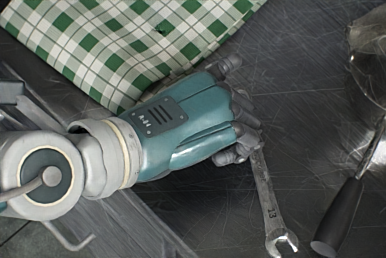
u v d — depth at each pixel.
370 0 1.024
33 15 0.993
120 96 0.954
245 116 0.852
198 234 0.938
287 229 0.934
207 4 1.012
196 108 0.832
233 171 0.960
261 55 1.002
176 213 0.945
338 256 0.932
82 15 0.991
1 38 1.007
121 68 0.960
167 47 0.995
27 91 0.995
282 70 0.996
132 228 1.098
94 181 0.779
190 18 1.006
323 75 0.995
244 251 0.933
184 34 1.000
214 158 0.873
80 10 0.994
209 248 0.934
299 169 0.961
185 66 0.988
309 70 0.996
